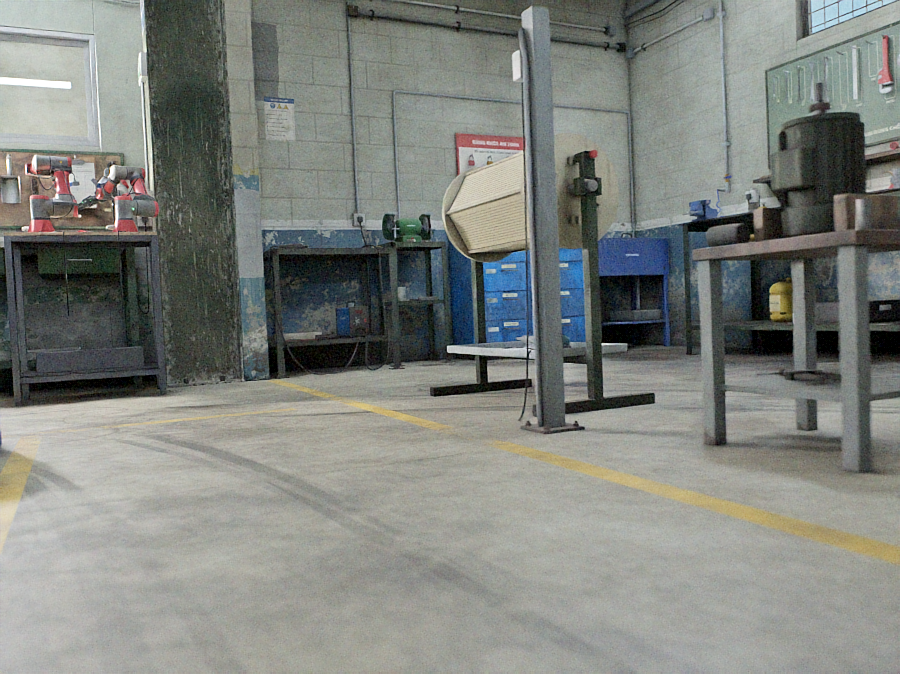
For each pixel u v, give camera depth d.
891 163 4.481
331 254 5.325
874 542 1.126
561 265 5.664
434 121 5.760
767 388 1.795
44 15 4.623
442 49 5.779
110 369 3.886
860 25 4.601
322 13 5.373
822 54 4.833
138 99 4.864
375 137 5.560
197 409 3.236
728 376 3.605
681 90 5.993
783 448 1.853
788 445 1.887
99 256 4.292
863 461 1.568
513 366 4.808
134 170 4.189
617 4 6.478
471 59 5.887
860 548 1.103
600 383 2.665
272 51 5.227
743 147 5.472
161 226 4.464
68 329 4.712
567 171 2.723
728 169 5.610
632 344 6.522
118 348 3.979
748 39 5.371
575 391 3.275
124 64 4.824
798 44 5.005
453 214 3.190
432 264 5.772
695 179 5.915
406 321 5.688
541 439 2.137
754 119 5.368
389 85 5.600
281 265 5.279
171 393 4.019
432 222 5.767
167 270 4.482
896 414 2.278
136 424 2.836
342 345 5.478
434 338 5.696
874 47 4.515
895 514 1.262
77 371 3.827
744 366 4.083
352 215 5.478
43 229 3.866
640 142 6.462
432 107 5.751
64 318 4.702
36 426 2.906
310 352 5.377
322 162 5.392
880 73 4.437
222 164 4.608
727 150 5.608
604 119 6.438
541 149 2.240
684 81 5.957
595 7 6.381
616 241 5.892
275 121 5.243
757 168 5.371
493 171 3.008
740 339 5.603
